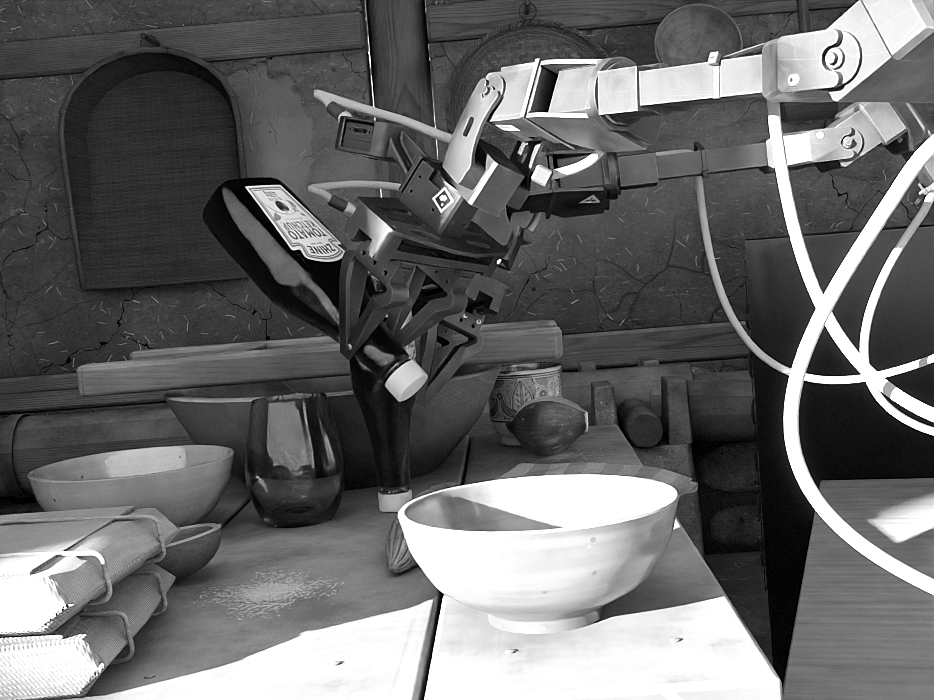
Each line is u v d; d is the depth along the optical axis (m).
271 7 3.186
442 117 3.194
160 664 0.703
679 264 3.204
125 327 3.257
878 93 0.623
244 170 3.058
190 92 3.159
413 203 0.902
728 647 0.655
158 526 0.765
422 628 0.732
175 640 0.748
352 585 0.843
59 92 3.218
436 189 0.892
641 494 0.769
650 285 3.210
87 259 3.137
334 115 0.953
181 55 3.053
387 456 1.066
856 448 2.005
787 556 2.064
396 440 1.065
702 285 3.206
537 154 0.886
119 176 3.158
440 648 0.692
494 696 0.612
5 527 0.763
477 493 0.800
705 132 3.178
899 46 0.579
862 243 0.588
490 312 1.067
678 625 0.699
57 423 2.817
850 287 1.985
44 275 3.254
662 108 0.765
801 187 3.181
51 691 0.645
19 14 3.206
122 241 3.151
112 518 0.765
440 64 3.185
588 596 0.676
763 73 0.669
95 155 3.162
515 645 0.687
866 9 0.592
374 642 0.712
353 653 0.695
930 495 1.318
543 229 3.207
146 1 3.194
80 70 3.202
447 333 1.144
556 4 3.151
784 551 2.065
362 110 0.947
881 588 0.998
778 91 0.637
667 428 2.551
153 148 3.157
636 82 0.750
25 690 0.645
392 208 0.884
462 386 1.182
